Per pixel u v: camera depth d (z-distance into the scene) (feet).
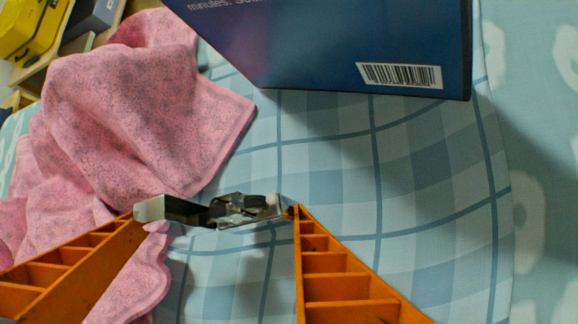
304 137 0.698
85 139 0.707
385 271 0.559
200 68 0.883
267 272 0.652
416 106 0.618
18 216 0.907
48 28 4.589
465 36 0.408
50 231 0.762
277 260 0.650
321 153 0.673
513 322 0.458
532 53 0.549
